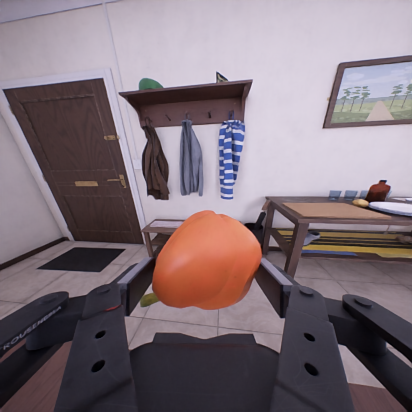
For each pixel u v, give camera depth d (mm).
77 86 1125
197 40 945
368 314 51
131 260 1408
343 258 865
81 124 1247
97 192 1487
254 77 983
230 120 1060
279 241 1076
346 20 832
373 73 897
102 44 1014
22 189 1446
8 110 1268
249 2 851
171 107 1096
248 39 913
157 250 1486
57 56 1075
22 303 977
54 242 1723
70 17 978
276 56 928
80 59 1065
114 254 1507
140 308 922
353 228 1315
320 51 895
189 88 896
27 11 987
